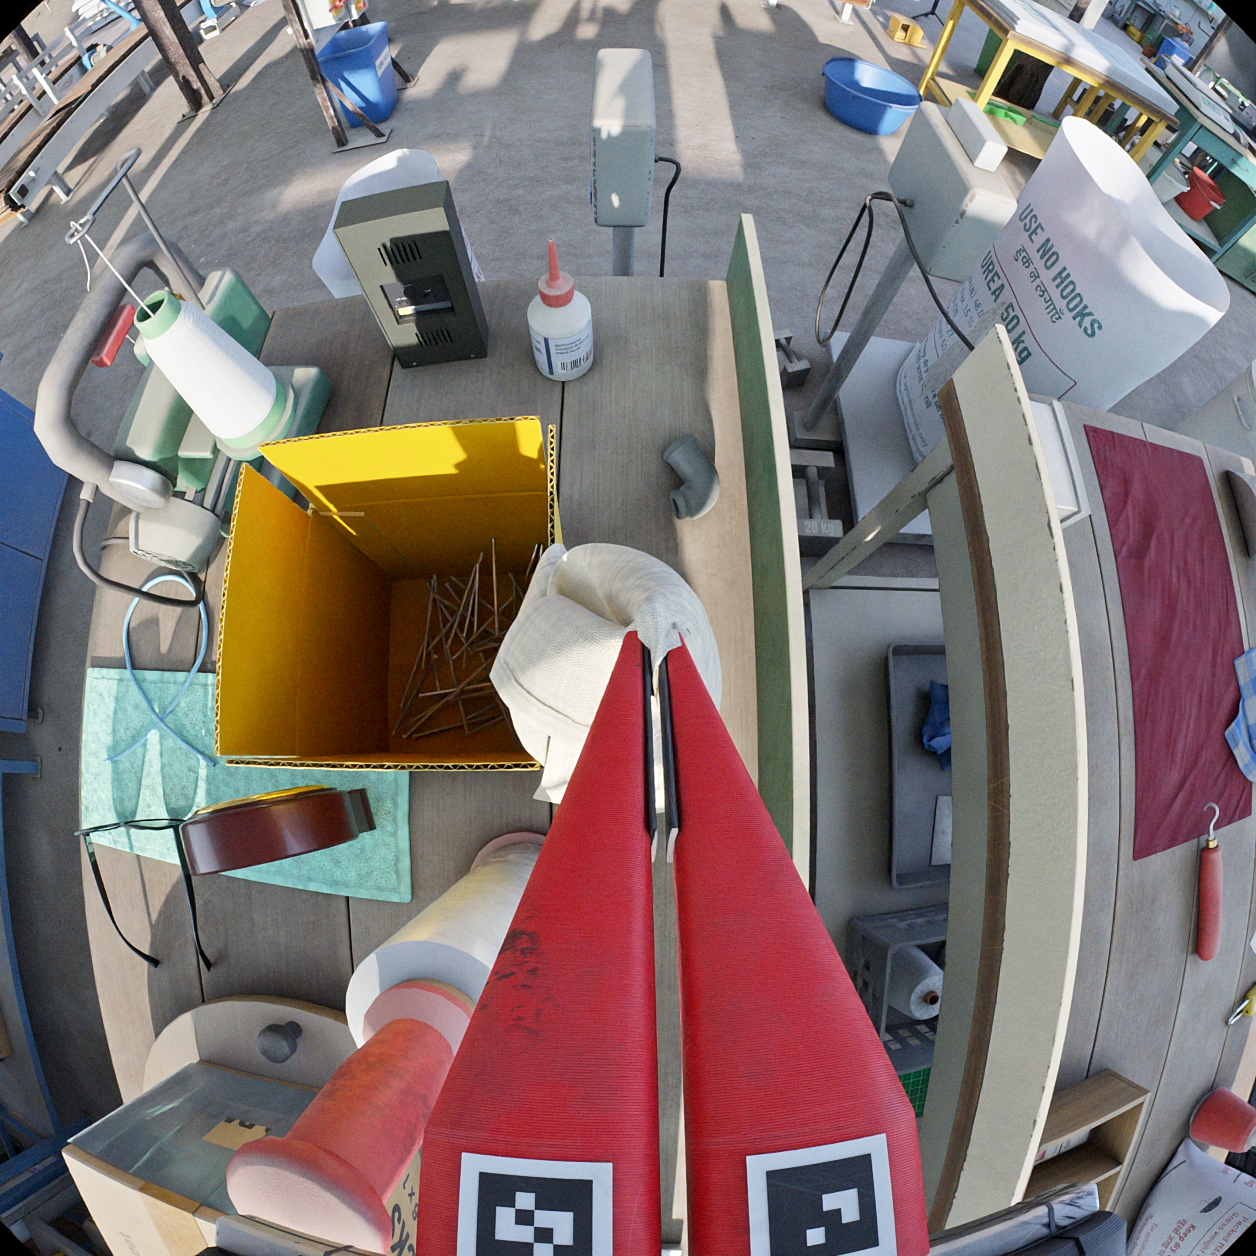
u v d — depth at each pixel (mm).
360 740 400
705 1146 54
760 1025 65
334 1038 372
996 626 505
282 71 1951
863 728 1135
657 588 147
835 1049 61
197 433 351
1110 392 763
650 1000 71
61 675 1301
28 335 1580
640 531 508
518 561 458
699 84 1840
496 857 381
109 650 474
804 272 1600
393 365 544
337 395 531
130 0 2846
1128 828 461
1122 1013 418
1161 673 494
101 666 471
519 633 177
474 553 434
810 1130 53
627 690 113
